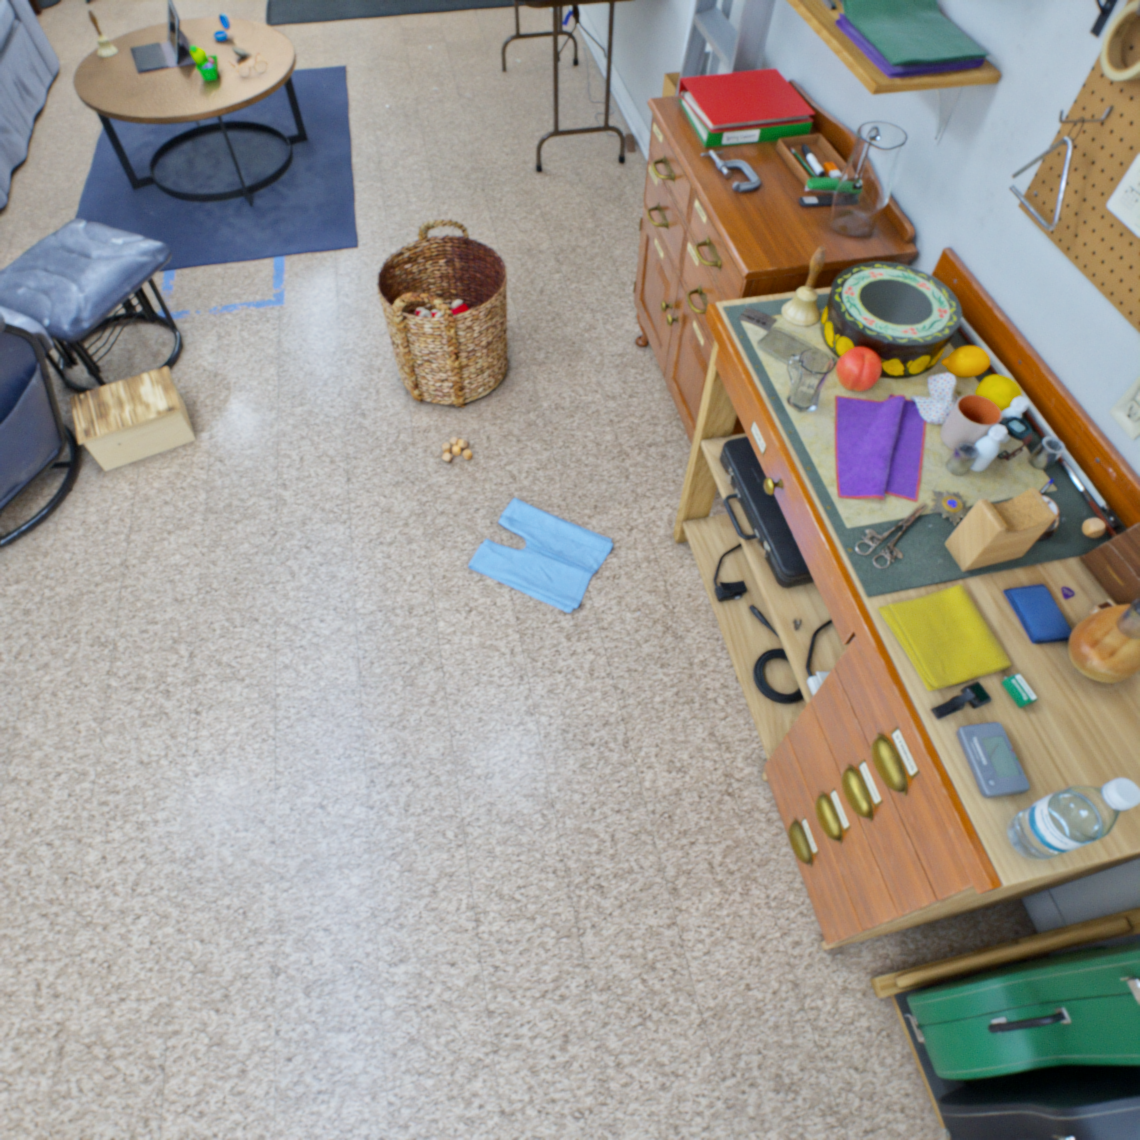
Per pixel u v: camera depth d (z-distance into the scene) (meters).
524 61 4.137
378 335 2.837
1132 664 1.075
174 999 1.613
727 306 1.611
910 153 1.720
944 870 1.103
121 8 4.488
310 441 2.532
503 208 3.322
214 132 3.663
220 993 1.621
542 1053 1.568
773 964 1.667
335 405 2.628
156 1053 1.557
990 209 1.508
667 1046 1.577
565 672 2.065
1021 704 1.097
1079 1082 1.255
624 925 1.709
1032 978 1.261
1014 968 1.460
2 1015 1.591
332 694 2.020
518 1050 1.570
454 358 2.420
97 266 2.425
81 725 1.960
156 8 4.492
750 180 1.886
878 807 1.275
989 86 1.456
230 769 1.900
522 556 2.269
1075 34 1.254
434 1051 1.567
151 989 1.623
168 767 1.900
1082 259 1.288
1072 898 1.596
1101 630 1.096
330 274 3.045
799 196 1.848
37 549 2.272
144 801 1.851
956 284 1.615
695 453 1.975
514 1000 1.622
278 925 1.699
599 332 2.860
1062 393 1.383
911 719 1.094
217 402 2.631
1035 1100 1.211
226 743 1.938
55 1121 1.490
